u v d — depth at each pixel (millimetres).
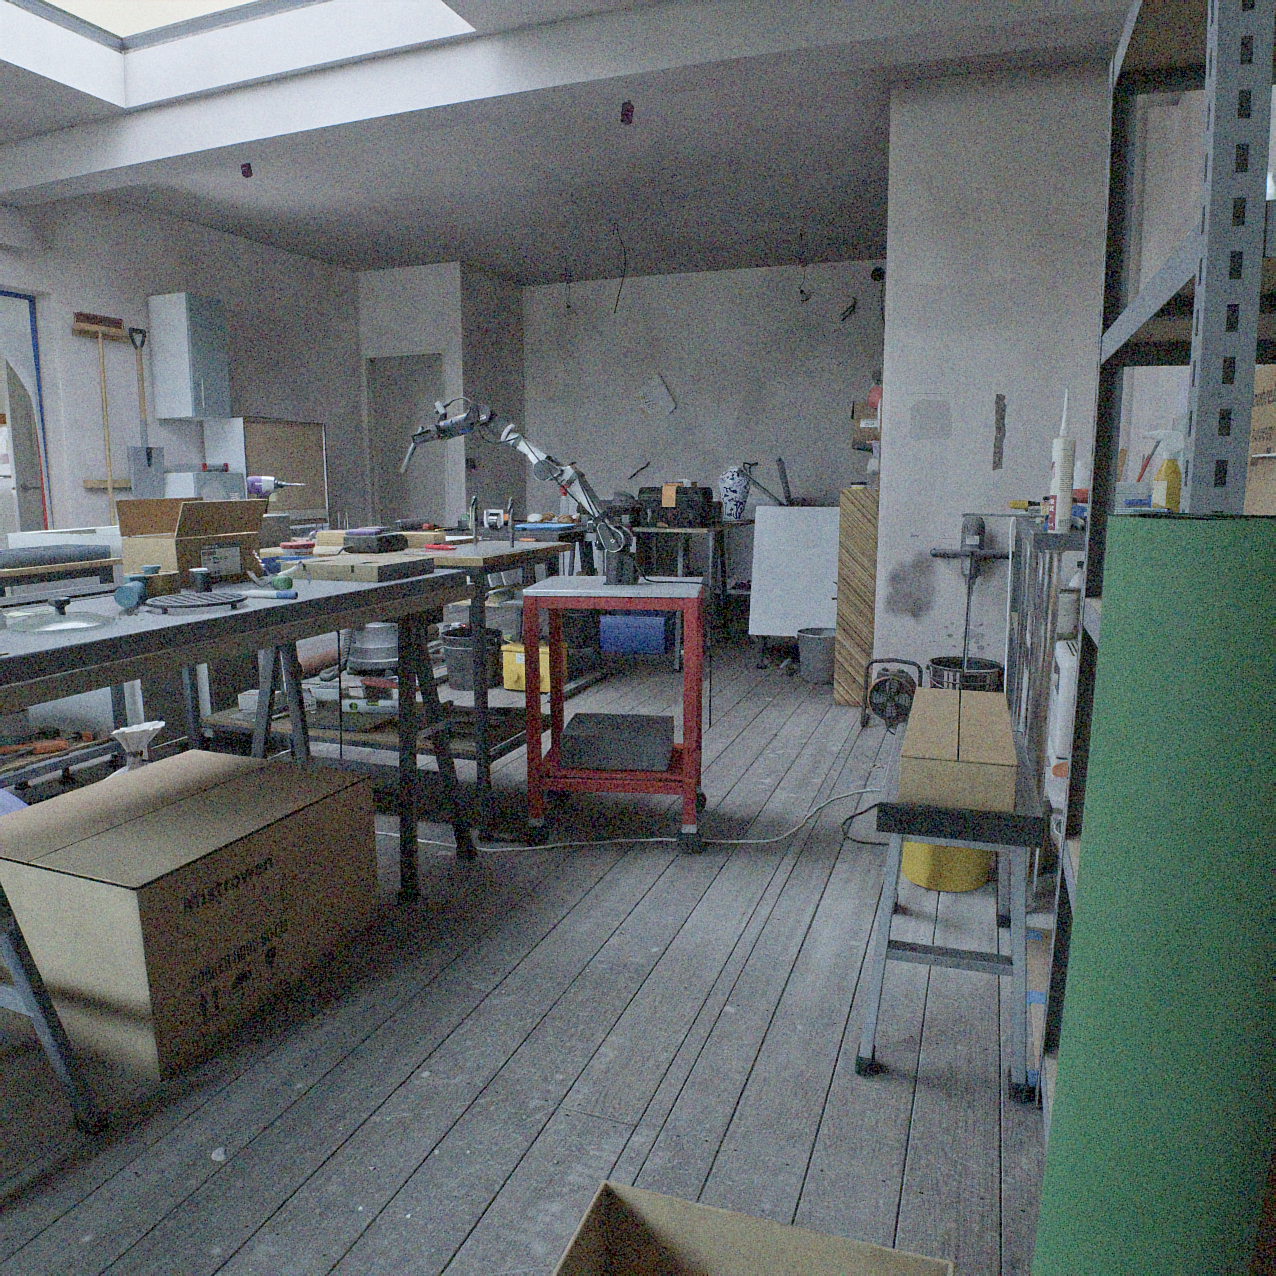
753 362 7372
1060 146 3584
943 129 3720
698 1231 862
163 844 1704
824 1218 1296
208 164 4041
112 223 5195
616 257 6906
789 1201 1330
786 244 6504
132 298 5367
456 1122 1507
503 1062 1664
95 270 5118
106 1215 1282
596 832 2766
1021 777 1735
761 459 7474
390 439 8630
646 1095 1572
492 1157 1422
